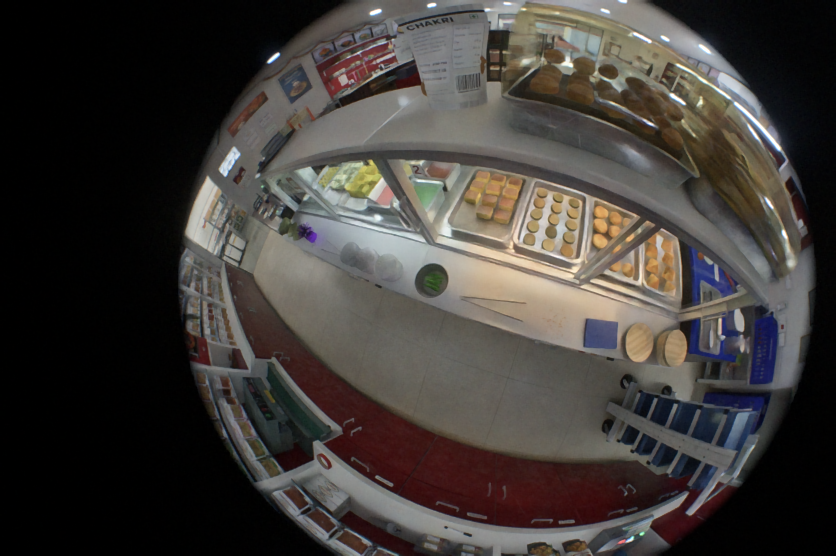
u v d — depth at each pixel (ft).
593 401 3.983
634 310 2.032
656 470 2.569
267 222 2.841
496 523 1.207
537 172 0.838
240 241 5.019
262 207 3.156
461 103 0.832
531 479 2.518
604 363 4.269
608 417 3.810
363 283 4.923
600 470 2.787
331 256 2.279
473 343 4.480
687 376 3.910
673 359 1.651
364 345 4.406
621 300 2.036
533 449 3.643
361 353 4.337
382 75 7.631
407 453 2.422
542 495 1.990
